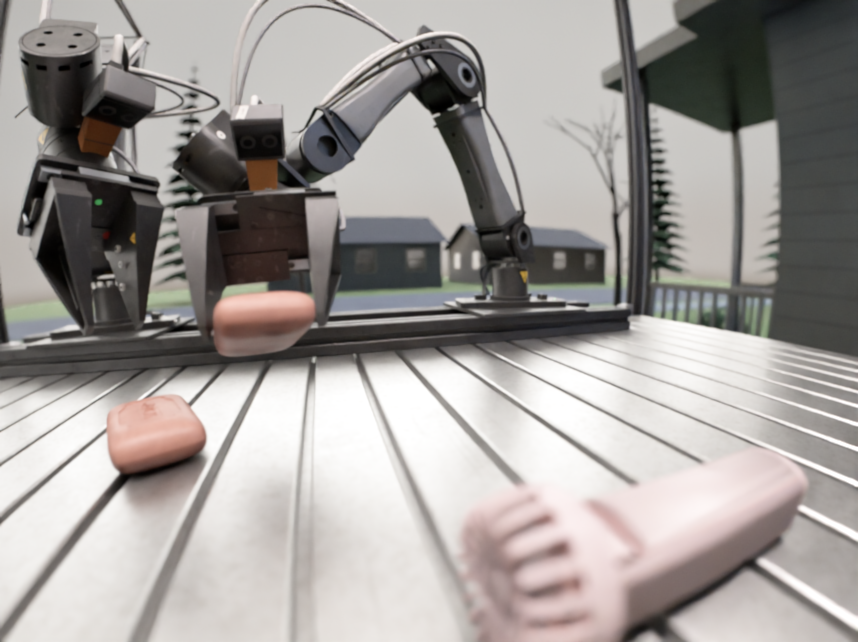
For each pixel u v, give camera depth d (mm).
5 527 113
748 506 96
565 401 299
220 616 99
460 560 106
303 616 114
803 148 1398
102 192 209
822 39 1125
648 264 2717
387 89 379
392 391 338
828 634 67
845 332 1313
